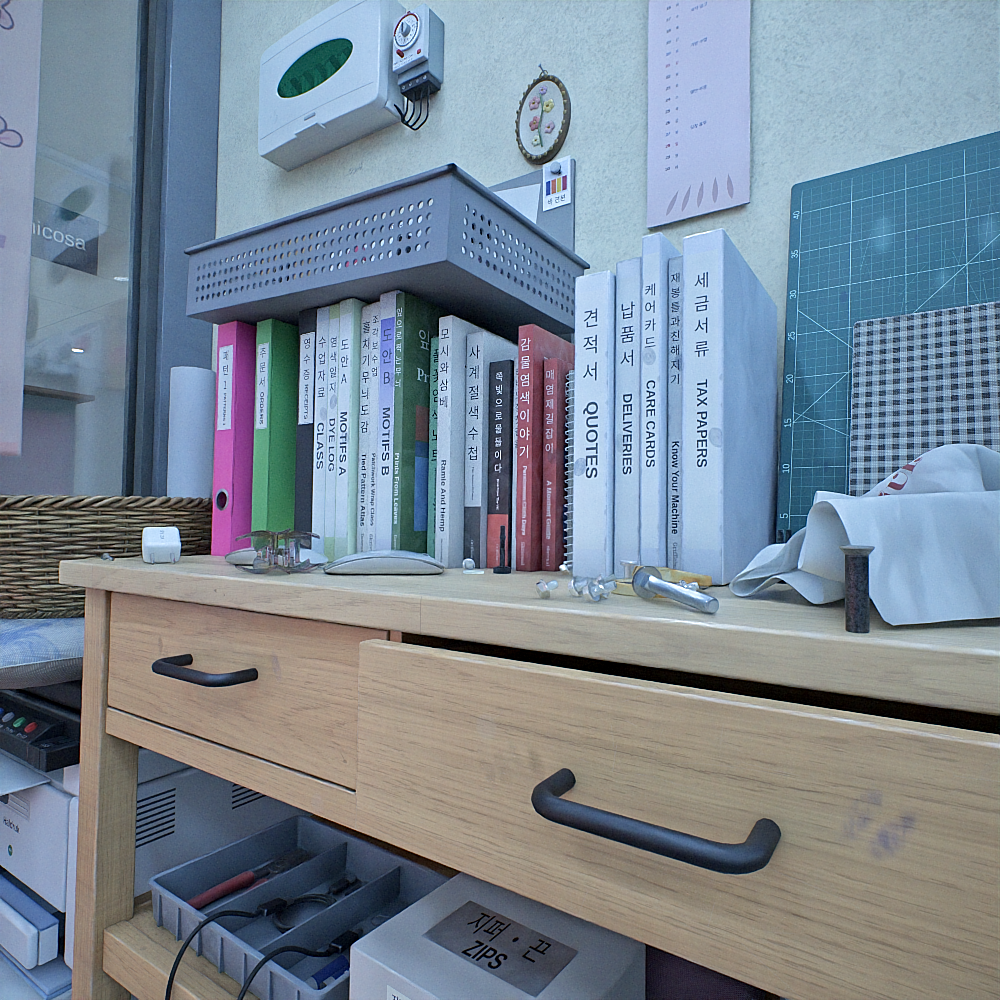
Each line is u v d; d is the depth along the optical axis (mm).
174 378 1175
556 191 899
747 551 583
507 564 681
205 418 1187
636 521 555
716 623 325
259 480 832
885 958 257
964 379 567
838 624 325
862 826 263
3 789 798
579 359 580
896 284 644
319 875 786
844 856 266
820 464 640
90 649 711
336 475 741
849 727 267
